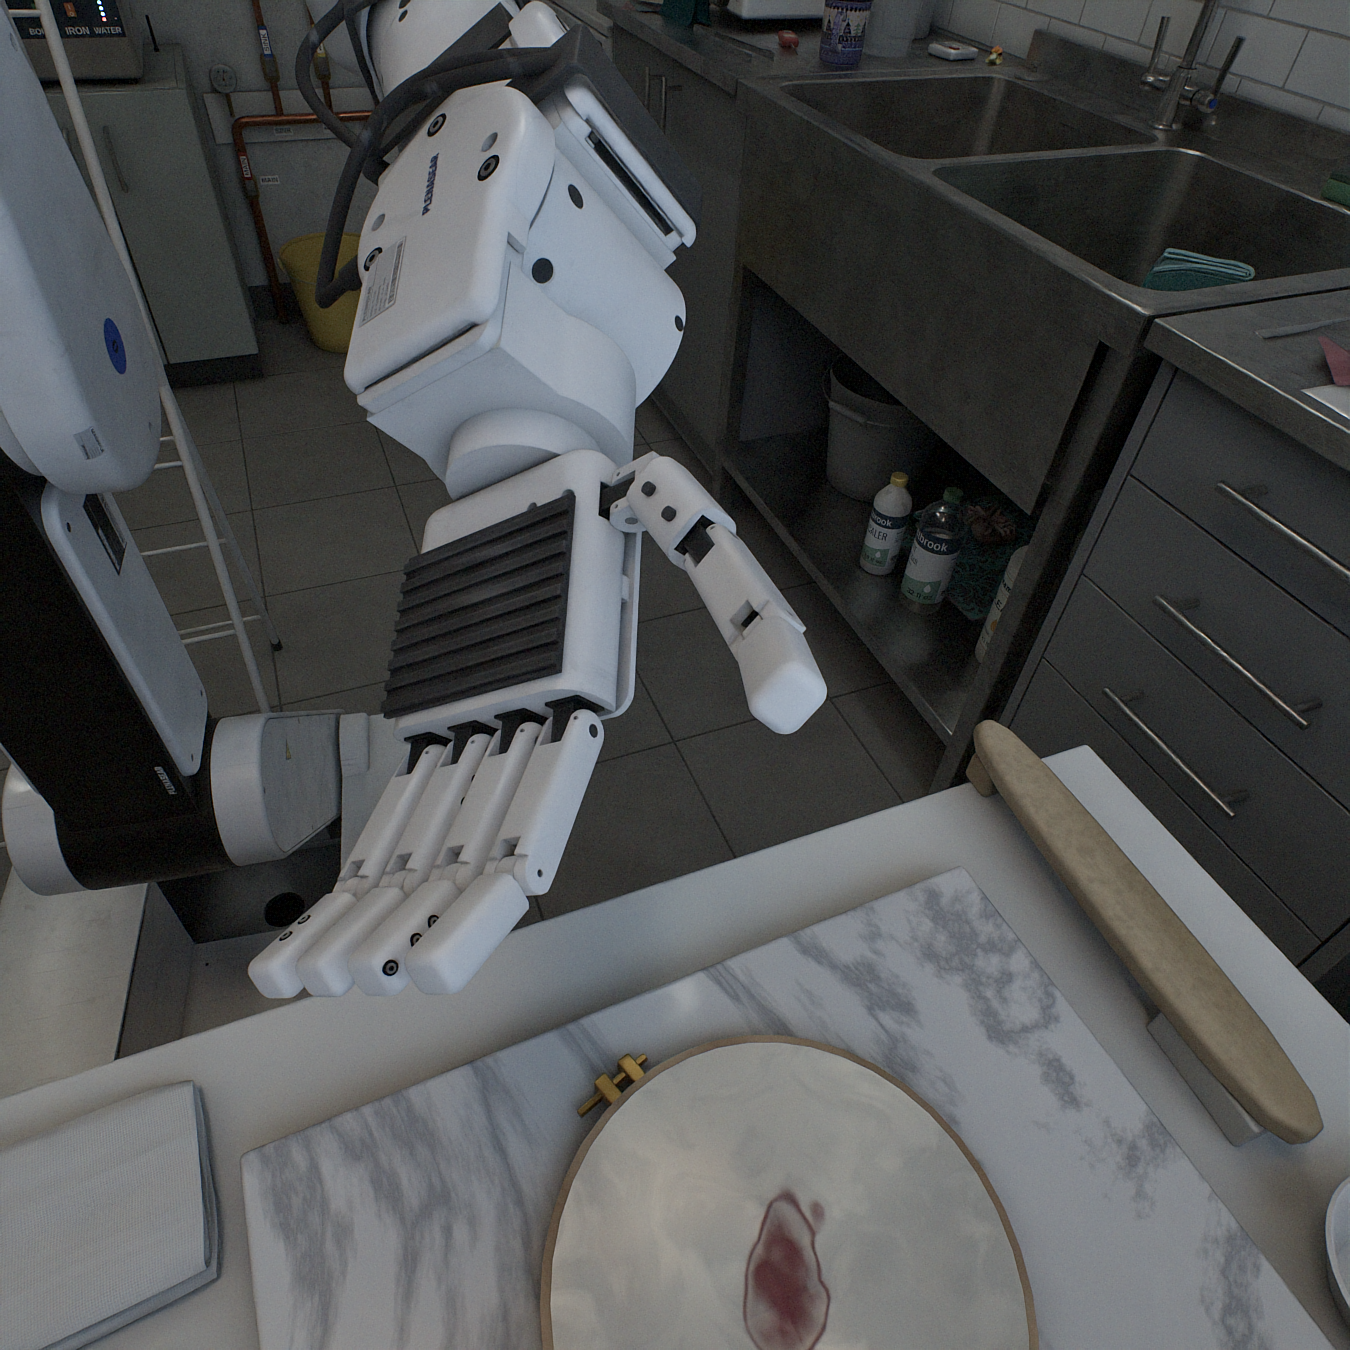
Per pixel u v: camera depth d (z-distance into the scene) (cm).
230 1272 33.4
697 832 154.5
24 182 42.2
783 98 147.4
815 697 17.1
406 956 19.9
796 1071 36.5
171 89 202.1
